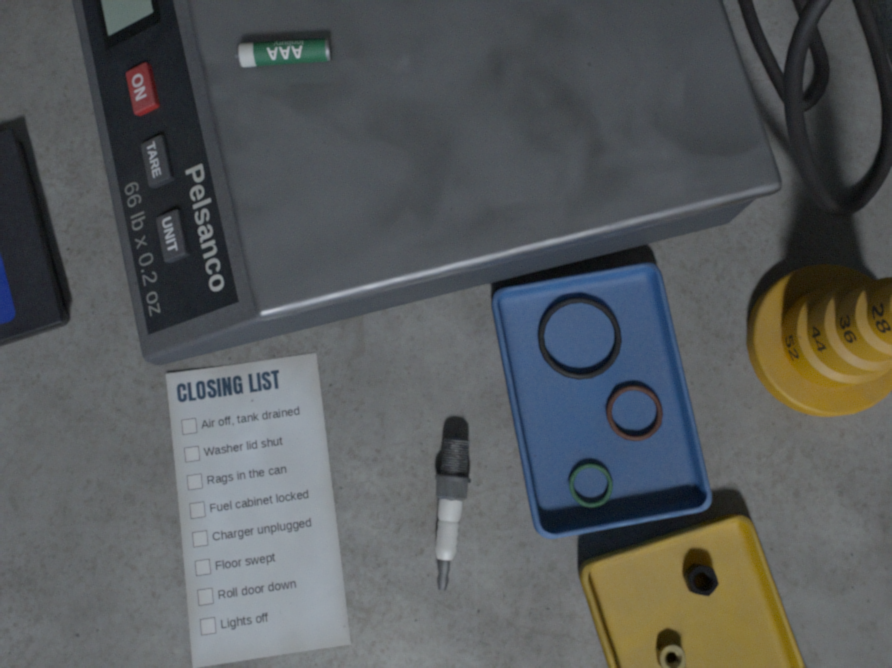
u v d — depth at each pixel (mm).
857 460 437
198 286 412
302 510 435
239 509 435
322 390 445
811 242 456
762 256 455
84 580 431
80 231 460
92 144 468
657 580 425
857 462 437
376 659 423
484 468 438
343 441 441
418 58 400
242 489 437
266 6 405
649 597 423
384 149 393
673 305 451
